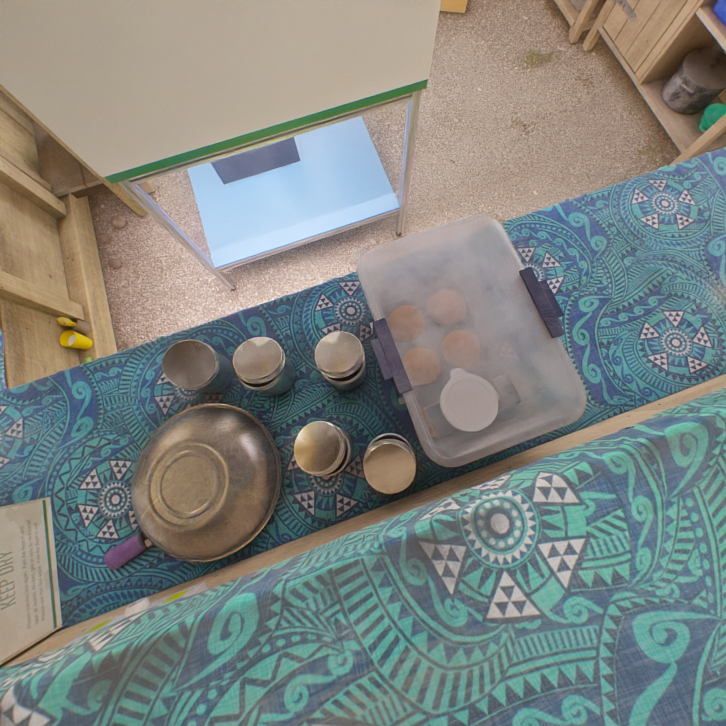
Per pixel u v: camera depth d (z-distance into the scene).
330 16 0.702
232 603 0.251
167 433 0.552
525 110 1.813
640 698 0.232
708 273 0.685
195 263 1.638
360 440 0.621
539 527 0.257
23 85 0.636
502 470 0.536
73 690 0.238
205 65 0.706
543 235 0.710
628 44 1.674
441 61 1.896
